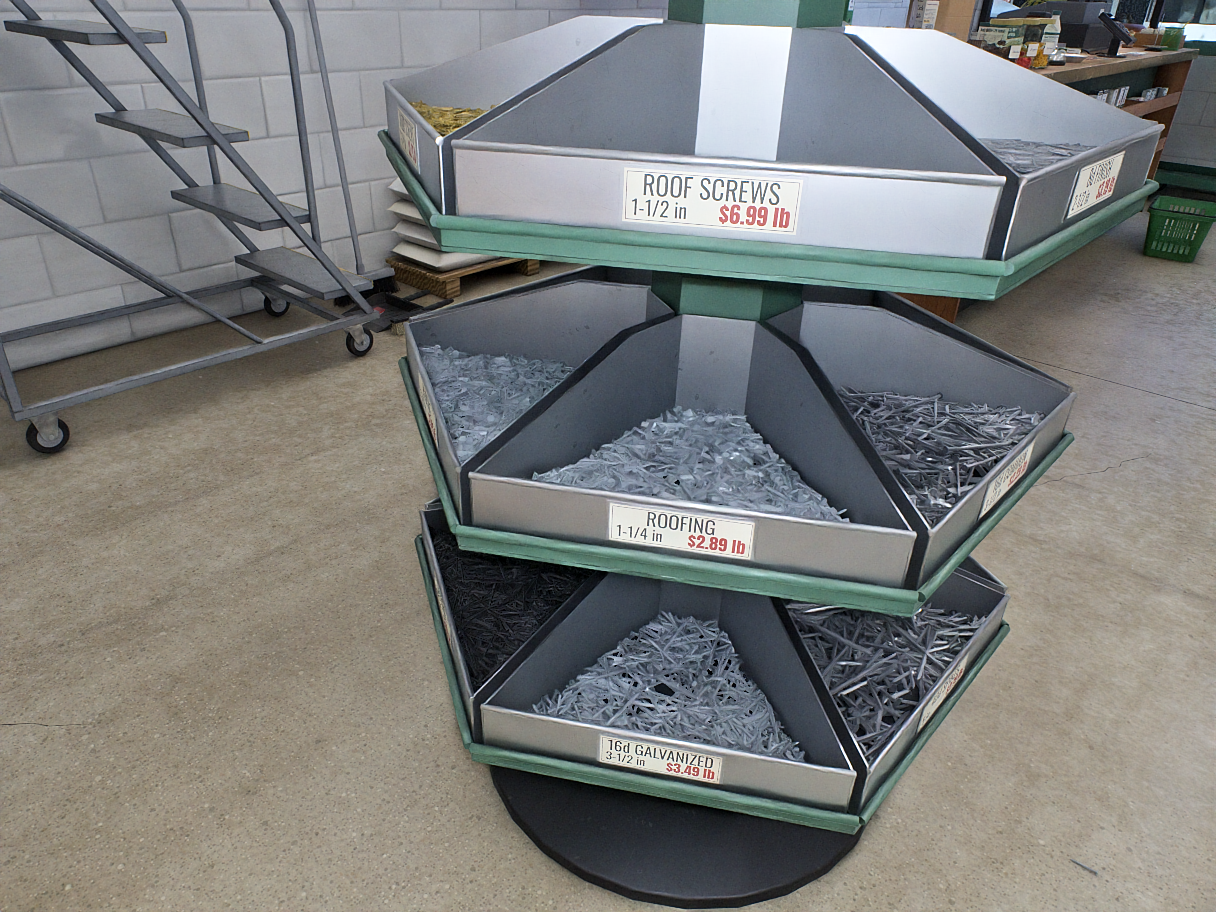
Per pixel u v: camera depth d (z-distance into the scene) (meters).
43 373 2.746
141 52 2.104
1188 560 2.019
